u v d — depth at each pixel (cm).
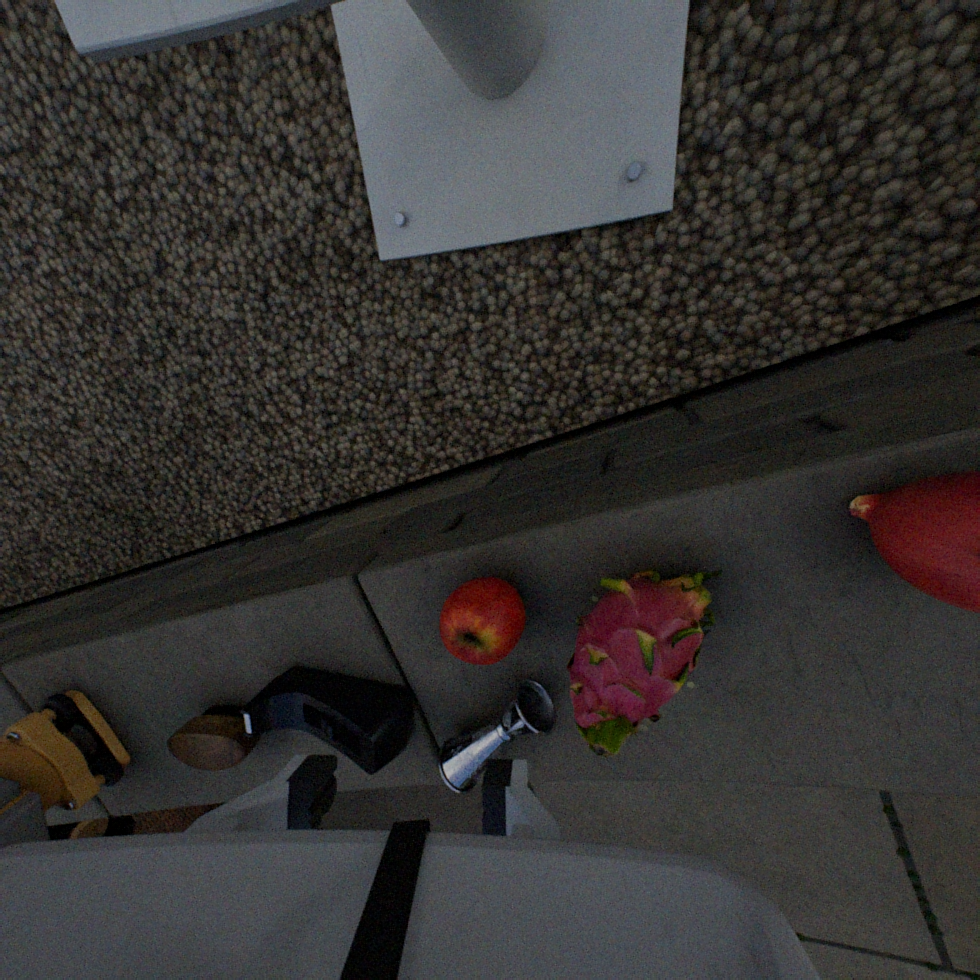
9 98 86.3
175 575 100.9
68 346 102.2
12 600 139.0
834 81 57.4
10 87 85.6
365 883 11.2
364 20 66.7
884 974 112.0
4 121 88.0
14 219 94.5
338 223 77.8
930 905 103.0
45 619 106.7
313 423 92.8
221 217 83.1
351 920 10.4
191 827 14.5
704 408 65.6
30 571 132.7
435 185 70.6
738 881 11.1
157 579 103.1
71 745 57.6
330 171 75.4
